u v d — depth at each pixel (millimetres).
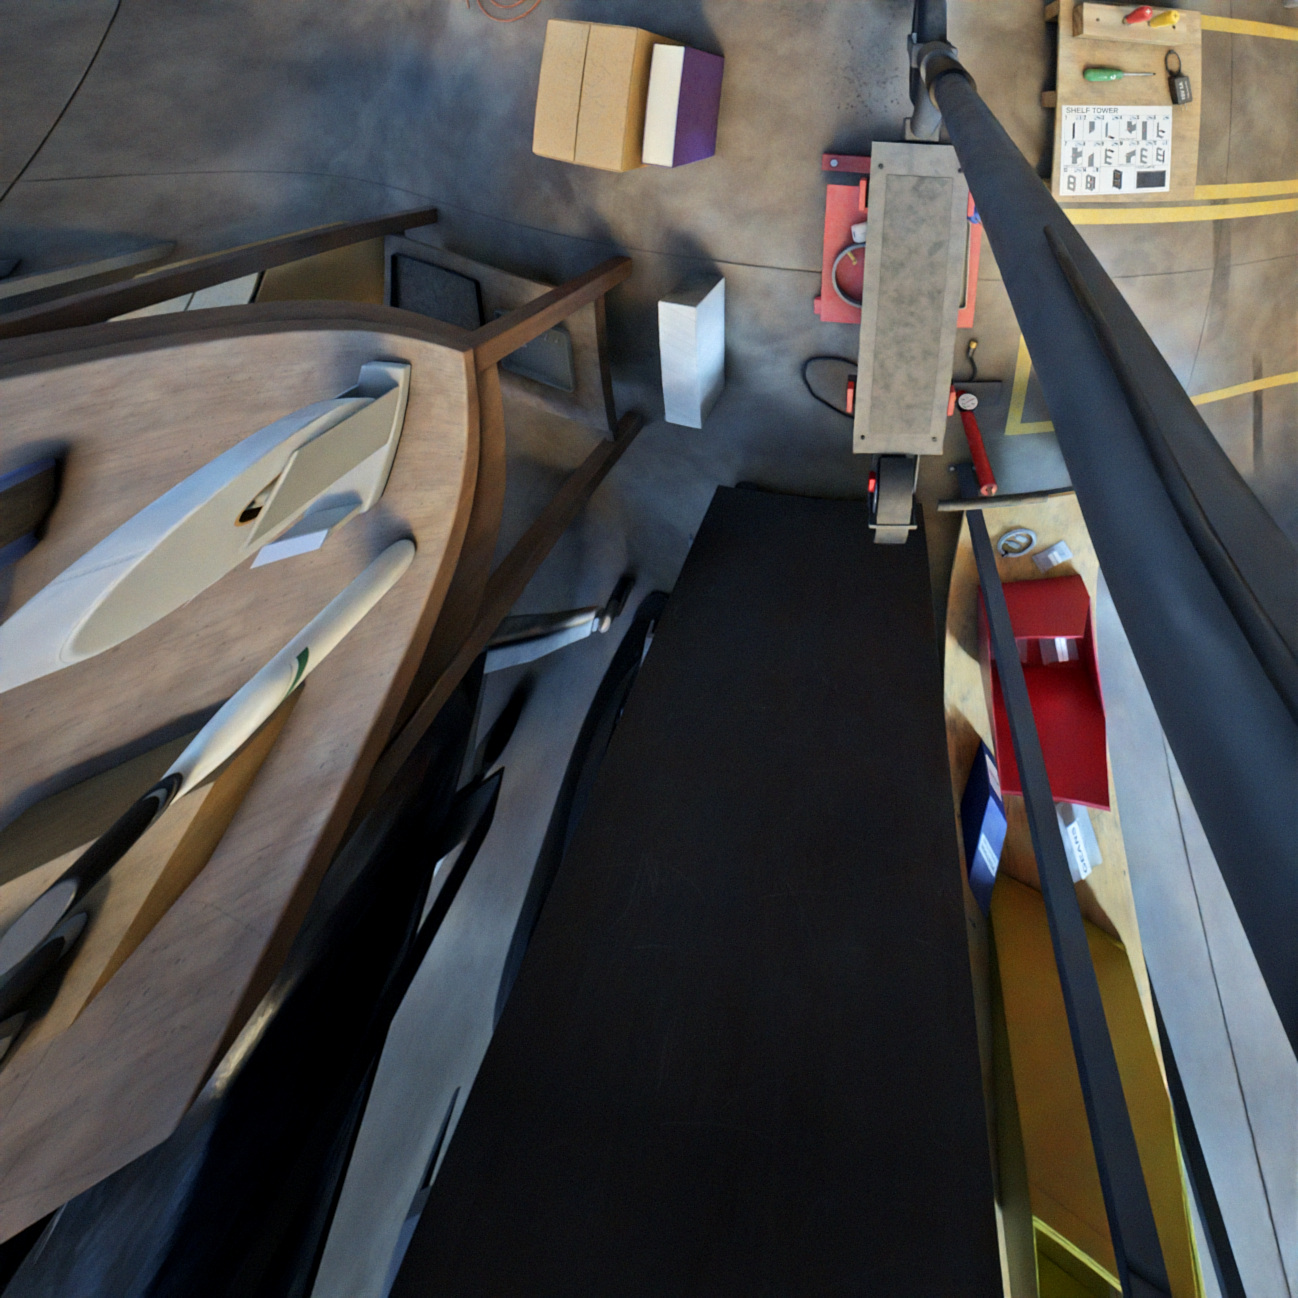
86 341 659
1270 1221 1163
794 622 760
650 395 1287
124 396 583
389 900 809
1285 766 55
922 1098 542
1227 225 1338
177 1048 540
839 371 1302
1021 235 208
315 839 546
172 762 544
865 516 1110
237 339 588
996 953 947
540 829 1180
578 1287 517
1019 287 184
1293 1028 55
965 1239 523
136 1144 538
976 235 1147
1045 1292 955
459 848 1181
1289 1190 1165
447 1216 536
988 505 786
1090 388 118
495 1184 537
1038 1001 935
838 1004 557
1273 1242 1161
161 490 574
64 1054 543
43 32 1364
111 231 1310
